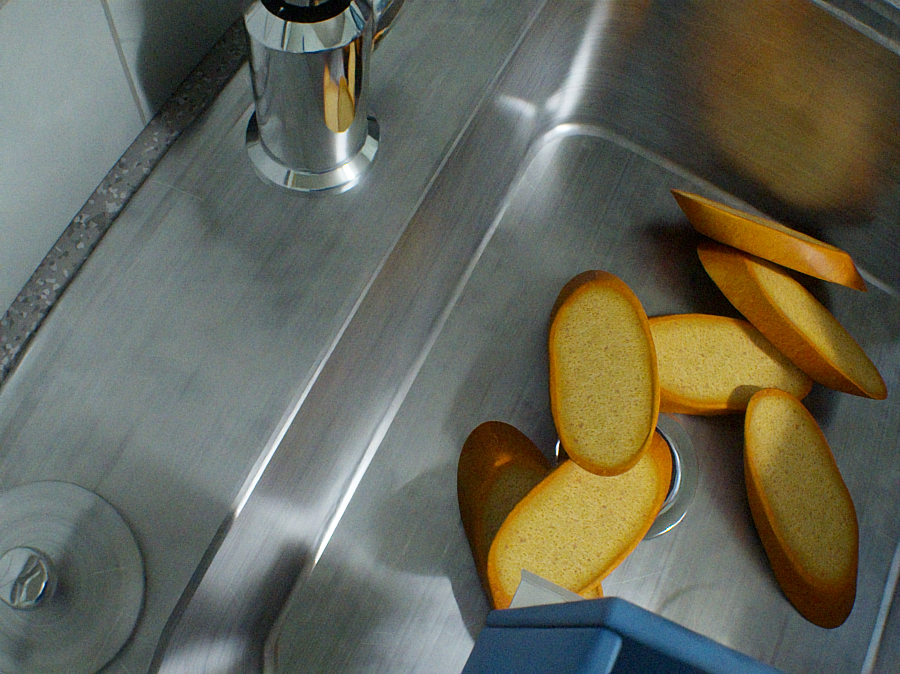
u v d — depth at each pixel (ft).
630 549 1.290
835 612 1.379
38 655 0.690
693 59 1.475
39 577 0.663
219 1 0.965
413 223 0.987
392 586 1.330
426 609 1.324
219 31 1.008
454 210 1.209
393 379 1.375
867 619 1.417
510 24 1.094
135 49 0.843
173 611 0.752
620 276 1.617
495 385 1.491
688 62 1.487
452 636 1.312
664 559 1.412
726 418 1.534
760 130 1.542
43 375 0.814
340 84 0.786
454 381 1.483
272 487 0.897
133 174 0.932
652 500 1.351
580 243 1.632
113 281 0.868
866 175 1.496
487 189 1.421
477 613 1.333
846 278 1.524
